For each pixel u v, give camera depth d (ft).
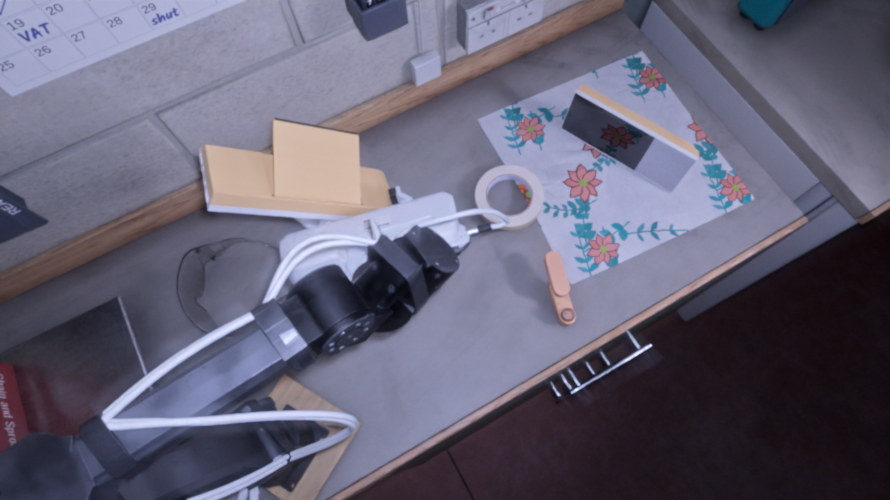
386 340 2.756
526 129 3.198
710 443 5.318
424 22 2.784
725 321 5.756
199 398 1.339
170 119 2.468
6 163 2.222
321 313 1.419
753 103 3.351
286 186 1.882
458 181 3.081
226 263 2.918
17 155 2.217
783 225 2.957
